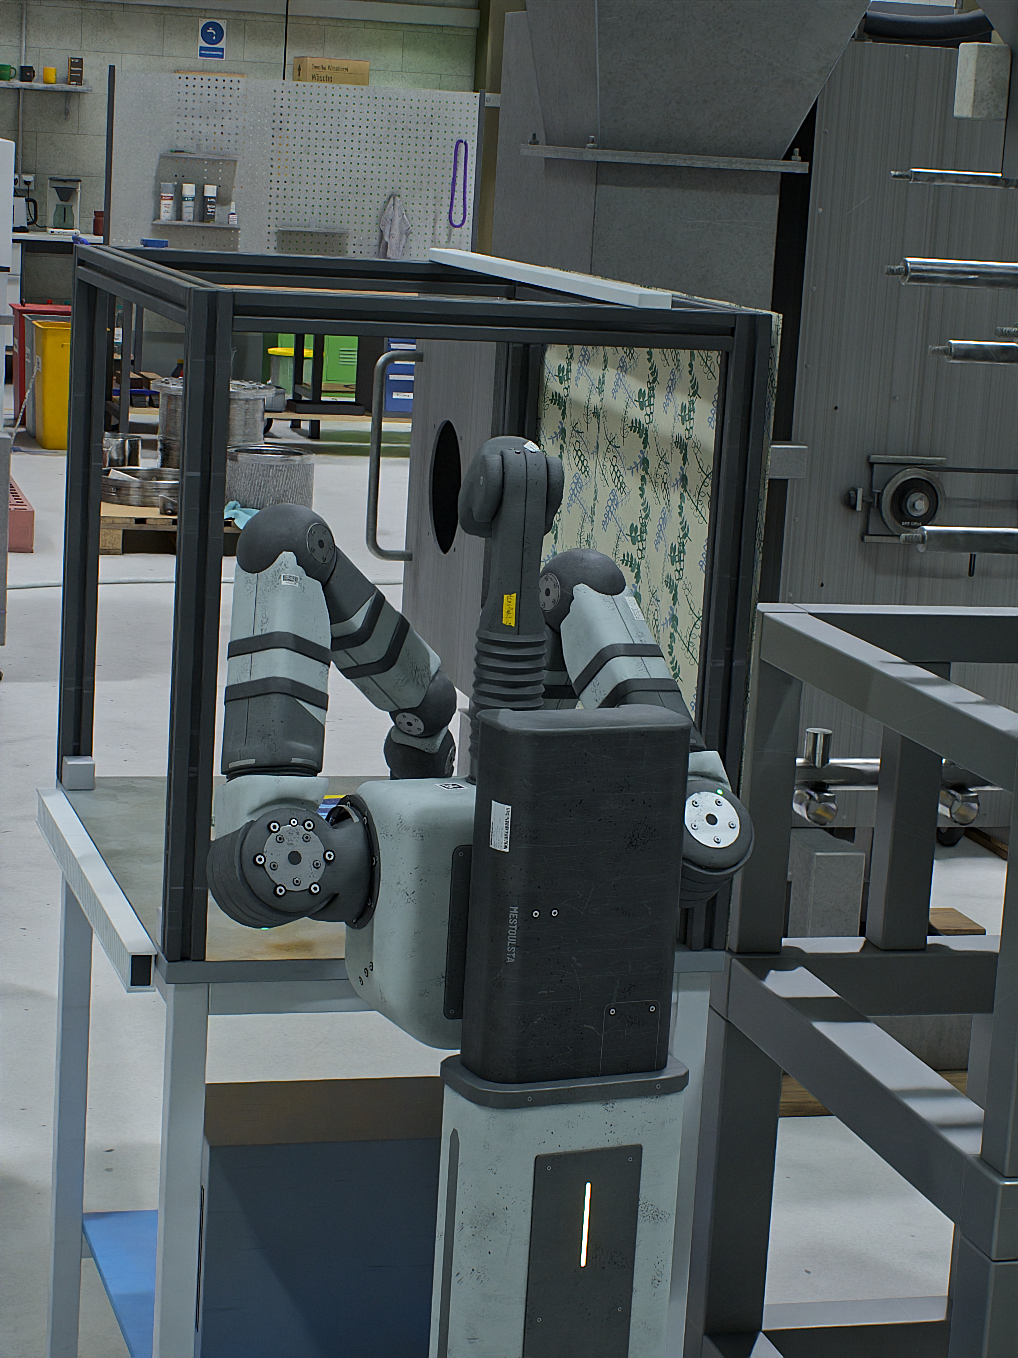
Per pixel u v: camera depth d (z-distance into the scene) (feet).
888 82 17.163
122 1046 17.614
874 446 17.570
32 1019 18.029
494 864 8.350
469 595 18.206
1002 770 9.431
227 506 37.726
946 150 17.335
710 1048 11.972
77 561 12.203
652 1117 8.596
